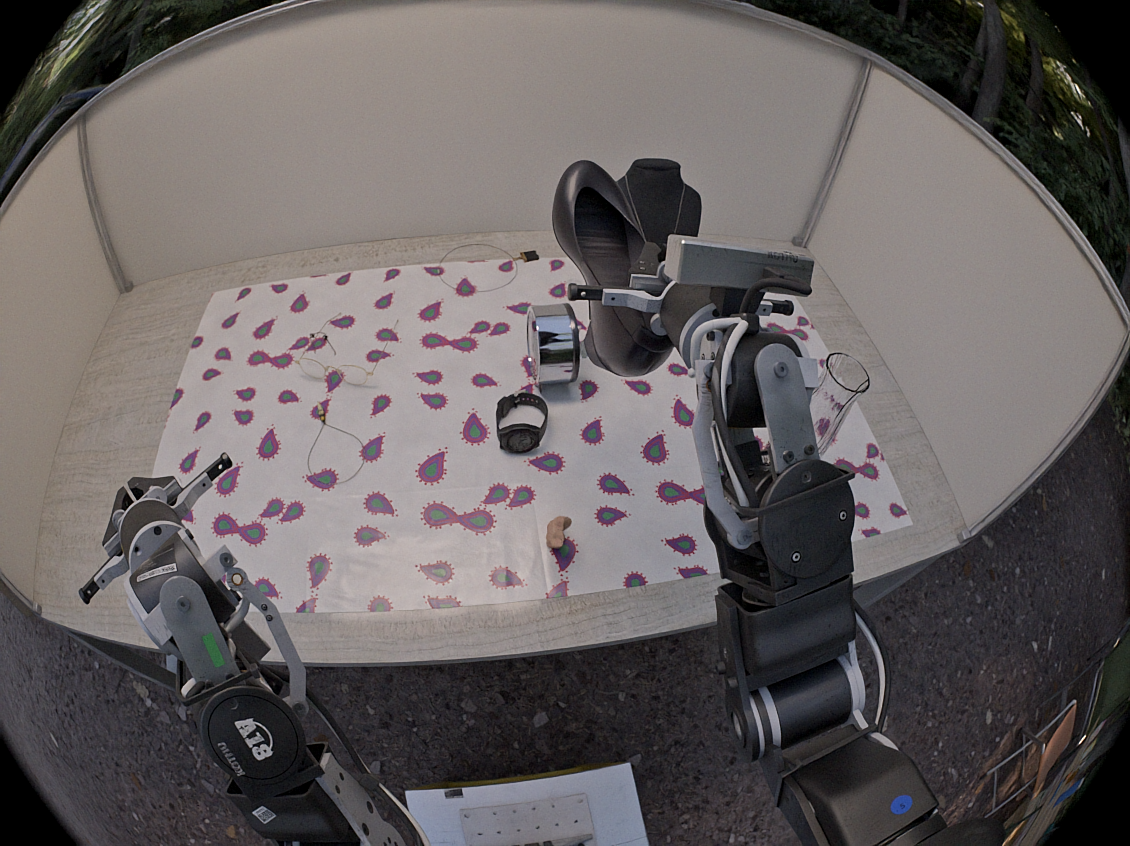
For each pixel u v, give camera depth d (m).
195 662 0.198
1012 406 0.598
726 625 0.290
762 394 0.260
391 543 0.629
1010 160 0.466
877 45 5.351
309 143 0.777
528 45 0.713
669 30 0.708
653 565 0.645
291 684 0.241
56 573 0.489
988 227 0.585
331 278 0.910
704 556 0.657
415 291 0.901
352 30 0.619
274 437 0.699
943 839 0.110
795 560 0.253
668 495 0.707
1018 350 0.572
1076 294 0.412
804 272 0.290
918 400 0.837
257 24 0.541
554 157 0.909
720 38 0.721
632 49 0.738
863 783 0.184
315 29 0.595
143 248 0.820
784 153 0.939
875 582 0.907
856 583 0.648
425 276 0.928
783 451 0.260
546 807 0.665
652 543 0.663
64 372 0.650
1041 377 0.525
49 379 0.592
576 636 0.585
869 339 0.963
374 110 0.760
